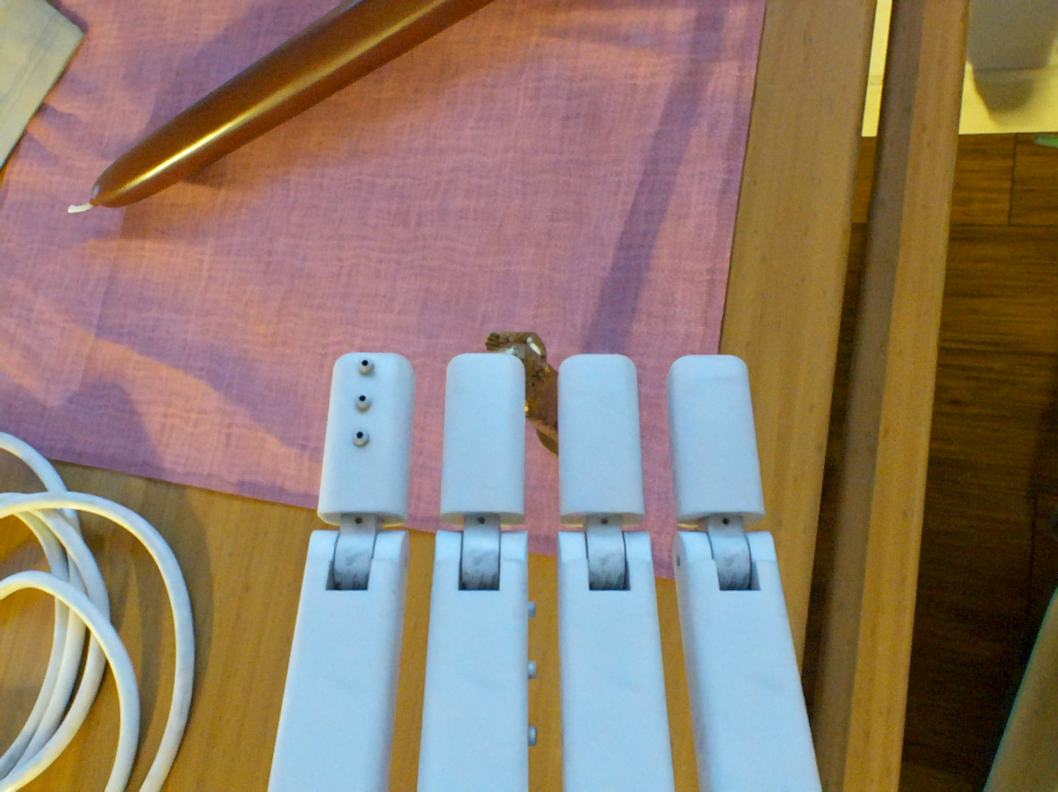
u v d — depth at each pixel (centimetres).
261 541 23.8
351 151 25.5
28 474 28.1
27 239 30.6
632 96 22.2
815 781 9.9
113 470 26.6
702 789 10.5
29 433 28.3
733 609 11.1
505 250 22.6
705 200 20.7
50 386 28.4
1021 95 80.6
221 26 29.1
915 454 20.0
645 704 10.4
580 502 11.9
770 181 20.3
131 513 25.2
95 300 28.5
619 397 12.6
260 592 23.4
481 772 9.8
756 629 11.0
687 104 21.5
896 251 21.3
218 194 27.3
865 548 20.0
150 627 24.7
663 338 20.4
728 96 21.1
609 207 21.7
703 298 20.2
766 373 19.3
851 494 20.4
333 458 12.1
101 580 25.3
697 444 12.3
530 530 20.6
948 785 77.3
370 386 12.6
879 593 19.7
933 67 21.9
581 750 10.0
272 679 22.7
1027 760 51.2
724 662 10.7
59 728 24.4
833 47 20.4
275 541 23.6
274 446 24.2
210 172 27.7
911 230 21.2
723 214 20.5
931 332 20.5
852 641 19.7
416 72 25.2
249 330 25.4
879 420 20.5
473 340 22.4
